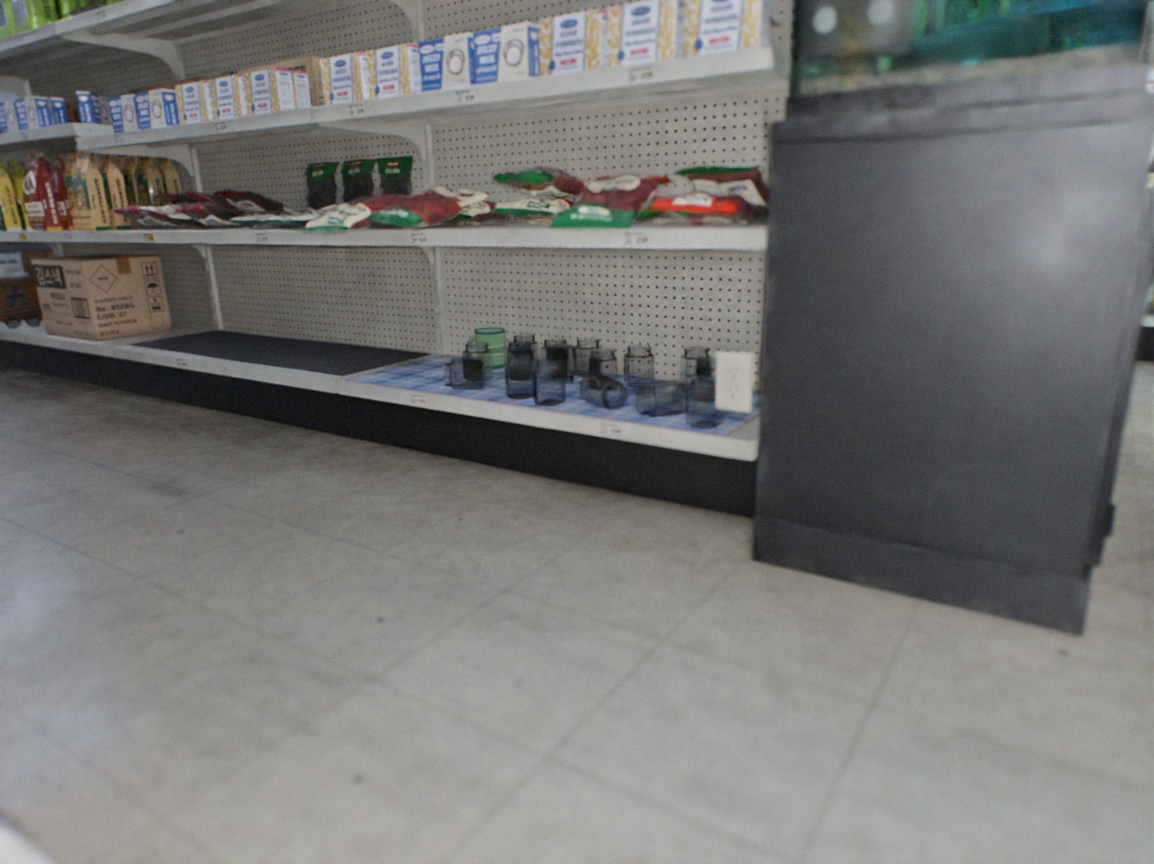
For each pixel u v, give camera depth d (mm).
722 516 1635
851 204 1197
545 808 861
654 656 1141
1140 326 1062
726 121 1844
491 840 820
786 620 1228
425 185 2376
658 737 969
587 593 1330
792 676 1085
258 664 1149
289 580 1406
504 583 1373
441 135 2319
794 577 1366
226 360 2510
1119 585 1307
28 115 2822
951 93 1100
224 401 2569
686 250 1980
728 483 1616
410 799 879
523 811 858
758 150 1819
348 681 1102
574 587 1352
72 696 1085
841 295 1238
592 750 950
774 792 875
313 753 958
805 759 925
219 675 1124
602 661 1133
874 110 1159
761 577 1369
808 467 1340
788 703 1027
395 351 2579
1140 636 1158
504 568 1429
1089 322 1066
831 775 898
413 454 2098
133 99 2445
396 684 1092
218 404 2593
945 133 1101
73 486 1923
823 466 1325
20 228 3192
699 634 1196
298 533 1608
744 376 1489
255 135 2508
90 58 3139
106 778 925
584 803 867
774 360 1326
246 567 1462
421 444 2098
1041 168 1053
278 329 2979
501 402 1882
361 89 1910
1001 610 1209
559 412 1782
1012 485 1170
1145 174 994
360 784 904
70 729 1015
